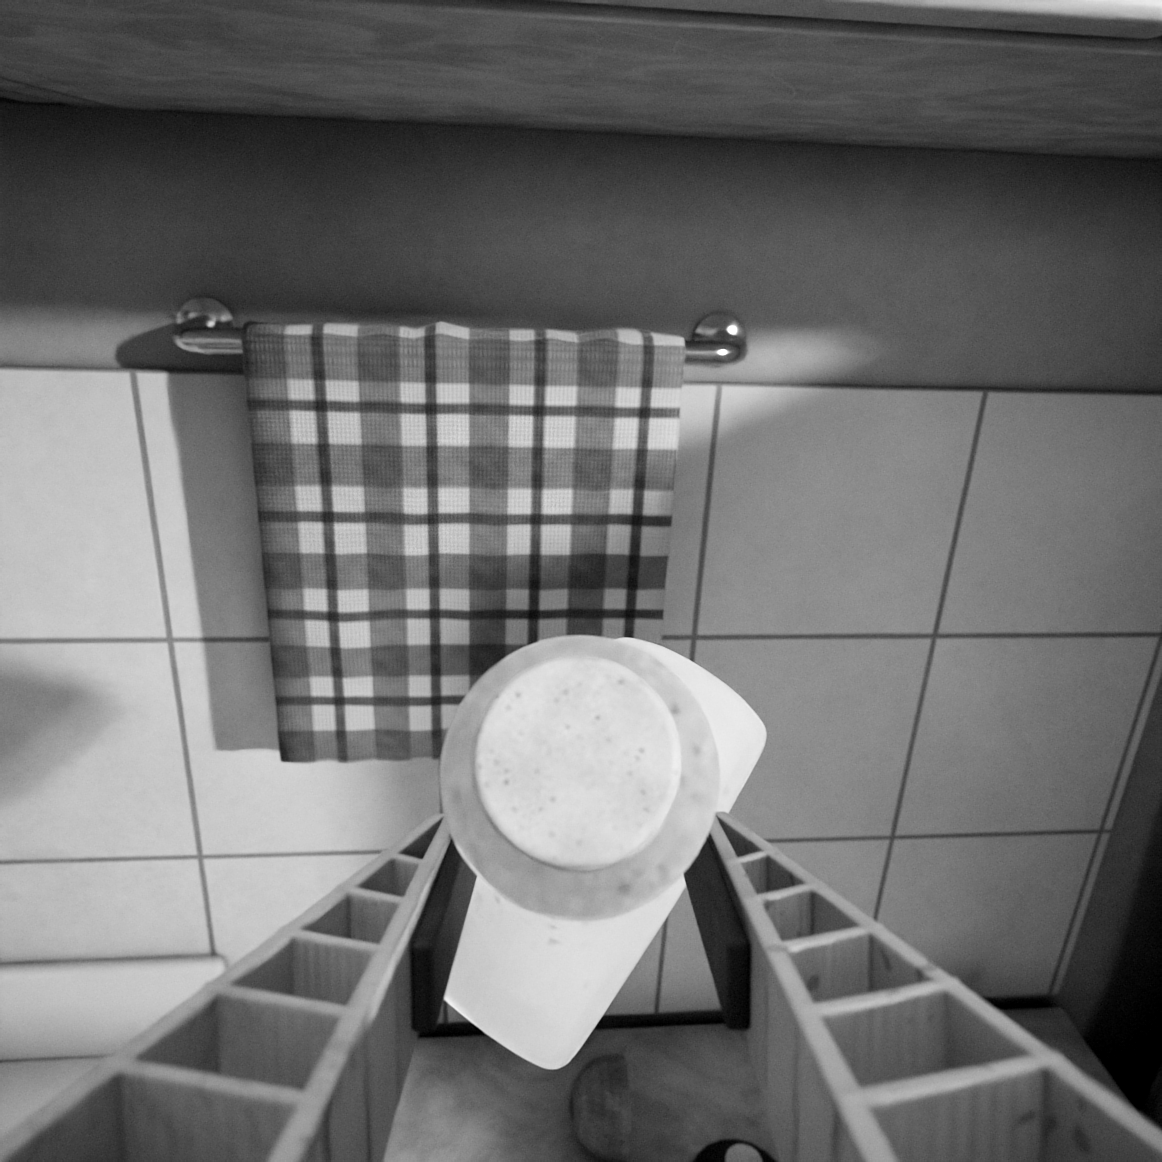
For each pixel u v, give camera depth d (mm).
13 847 552
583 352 417
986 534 531
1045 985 675
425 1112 578
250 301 451
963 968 661
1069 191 466
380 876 90
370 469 428
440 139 432
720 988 79
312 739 480
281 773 549
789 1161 62
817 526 519
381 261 450
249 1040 63
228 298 450
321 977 72
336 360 409
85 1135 52
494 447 431
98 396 458
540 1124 573
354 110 376
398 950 71
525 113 359
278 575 444
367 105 354
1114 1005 696
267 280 448
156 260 441
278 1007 62
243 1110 52
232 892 579
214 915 584
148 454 471
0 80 321
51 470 470
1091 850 629
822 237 464
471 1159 551
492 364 414
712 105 305
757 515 513
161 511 483
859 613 543
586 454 434
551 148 437
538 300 463
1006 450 512
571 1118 578
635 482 443
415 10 171
